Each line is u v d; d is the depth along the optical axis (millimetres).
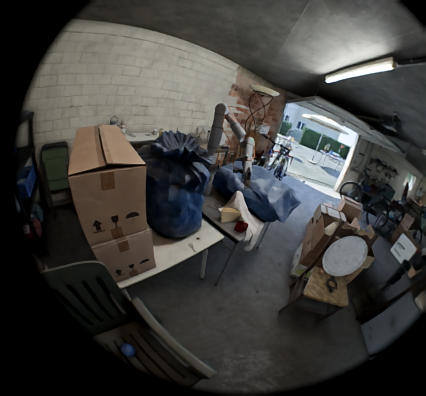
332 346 628
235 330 850
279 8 659
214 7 772
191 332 727
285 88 3662
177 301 978
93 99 1136
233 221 1178
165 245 808
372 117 2435
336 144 13376
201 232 1015
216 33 1338
